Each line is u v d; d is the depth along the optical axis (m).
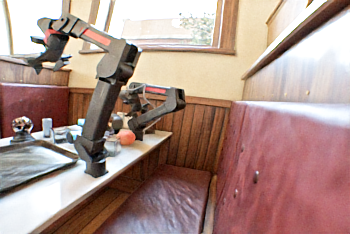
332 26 0.175
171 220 0.554
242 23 0.914
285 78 0.317
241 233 0.195
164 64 1.082
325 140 0.092
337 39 0.163
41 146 0.555
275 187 0.148
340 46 0.158
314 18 0.189
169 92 0.683
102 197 1.178
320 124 0.101
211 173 1.113
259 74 0.574
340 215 0.071
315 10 0.179
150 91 0.753
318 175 0.091
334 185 0.077
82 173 0.427
